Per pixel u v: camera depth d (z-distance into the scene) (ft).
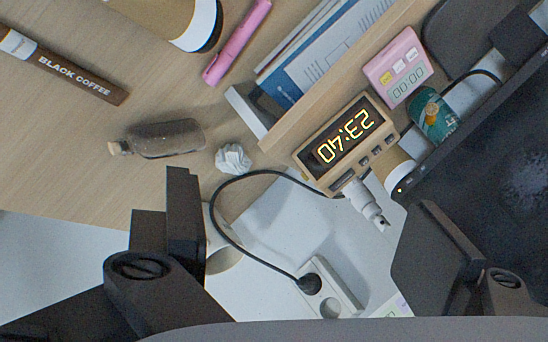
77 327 0.246
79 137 1.663
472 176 1.968
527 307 0.387
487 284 0.402
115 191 1.965
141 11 1.288
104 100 1.597
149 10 1.293
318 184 1.914
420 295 0.482
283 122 1.832
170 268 0.289
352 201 2.247
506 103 1.917
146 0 1.270
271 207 2.706
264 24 1.786
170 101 1.788
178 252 0.300
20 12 1.261
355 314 2.499
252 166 2.419
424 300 0.475
